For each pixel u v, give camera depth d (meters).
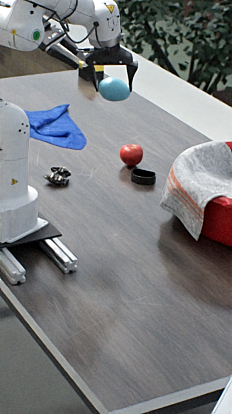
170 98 3.610
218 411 1.396
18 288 1.850
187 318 1.779
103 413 1.524
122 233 2.093
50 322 1.743
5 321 3.117
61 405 2.715
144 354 1.661
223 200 1.961
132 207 2.220
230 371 1.624
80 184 2.328
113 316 1.773
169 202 2.092
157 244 2.053
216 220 2.021
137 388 1.567
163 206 2.107
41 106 2.850
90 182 2.342
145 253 2.012
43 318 1.754
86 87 3.042
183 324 1.759
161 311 1.798
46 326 1.729
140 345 1.687
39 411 2.683
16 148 1.908
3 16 1.844
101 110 2.841
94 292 1.852
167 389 1.568
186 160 2.146
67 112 2.807
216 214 2.013
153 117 2.807
